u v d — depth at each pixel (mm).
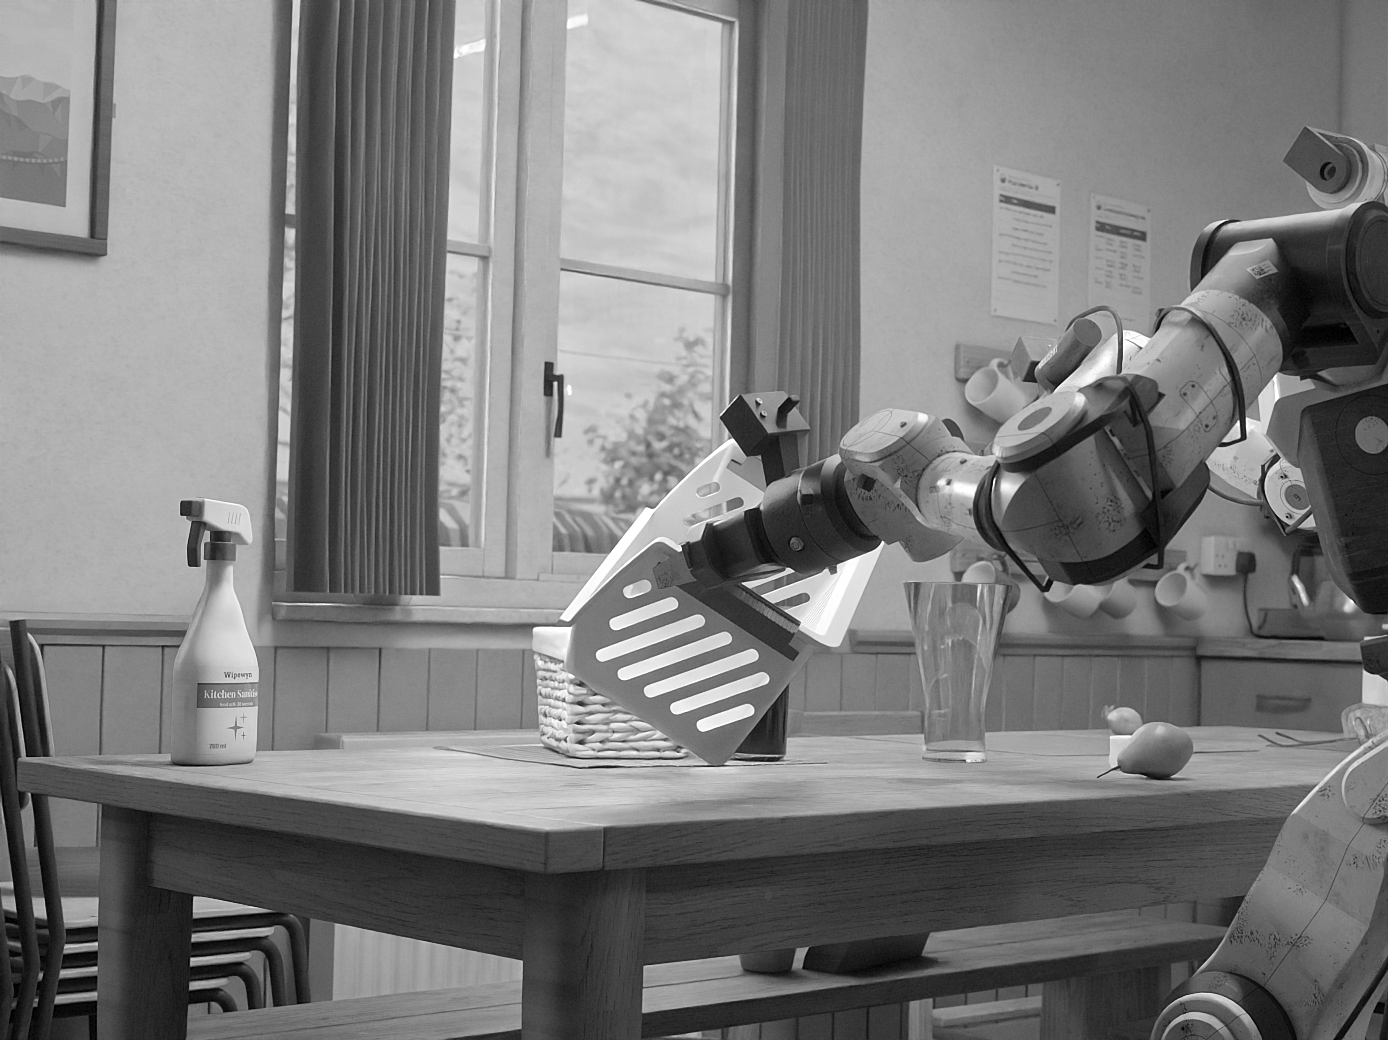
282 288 3506
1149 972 3532
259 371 3477
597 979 1868
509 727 3794
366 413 3510
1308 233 1773
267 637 3483
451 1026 2641
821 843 1985
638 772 2419
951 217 4582
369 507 3501
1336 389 1900
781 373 4116
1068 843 2314
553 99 4080
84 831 3263
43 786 2346
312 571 3450
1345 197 1984
